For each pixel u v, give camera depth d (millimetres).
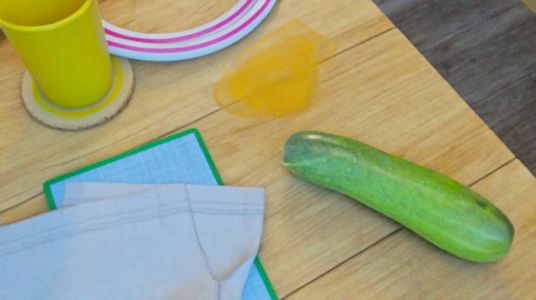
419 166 389
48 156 425
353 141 398
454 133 450
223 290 355
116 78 455
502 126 1353
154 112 448
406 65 483
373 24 506
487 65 1447
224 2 512
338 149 392
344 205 414
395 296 382
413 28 1501
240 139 439
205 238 390
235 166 427
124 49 456
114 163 419
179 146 429
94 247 379
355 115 455
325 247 397
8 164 420
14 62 468
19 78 460
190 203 402
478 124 456
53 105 439
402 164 388
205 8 507
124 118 444
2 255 382
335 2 517
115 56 466
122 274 372
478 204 368
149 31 491
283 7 512
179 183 413
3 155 423
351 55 486
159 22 496
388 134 447
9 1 390
